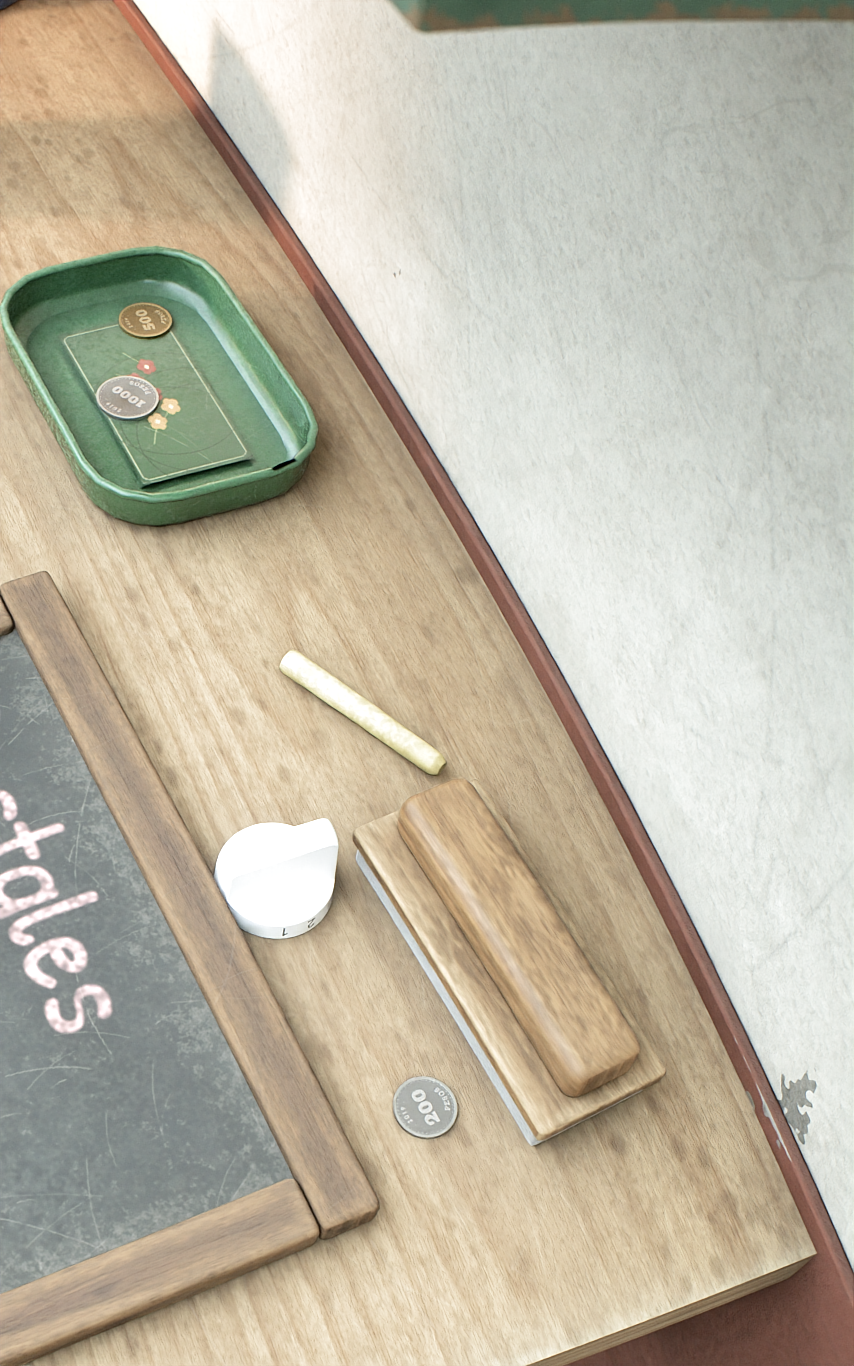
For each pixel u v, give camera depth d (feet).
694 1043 2.117
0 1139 2.043
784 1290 2.115
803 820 1.822
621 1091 2.020
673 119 1.566
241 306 2.515
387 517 2.446
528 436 2.161
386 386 2.510
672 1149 2.063
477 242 2.091
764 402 1.622
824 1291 2.011
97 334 2.579
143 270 2.609
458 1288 1.999
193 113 2.838
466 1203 2.040
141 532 2.432
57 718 2.269
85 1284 1.957
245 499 2.418
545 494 2.173
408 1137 2.073
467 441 2.342
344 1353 1.972
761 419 1.639
